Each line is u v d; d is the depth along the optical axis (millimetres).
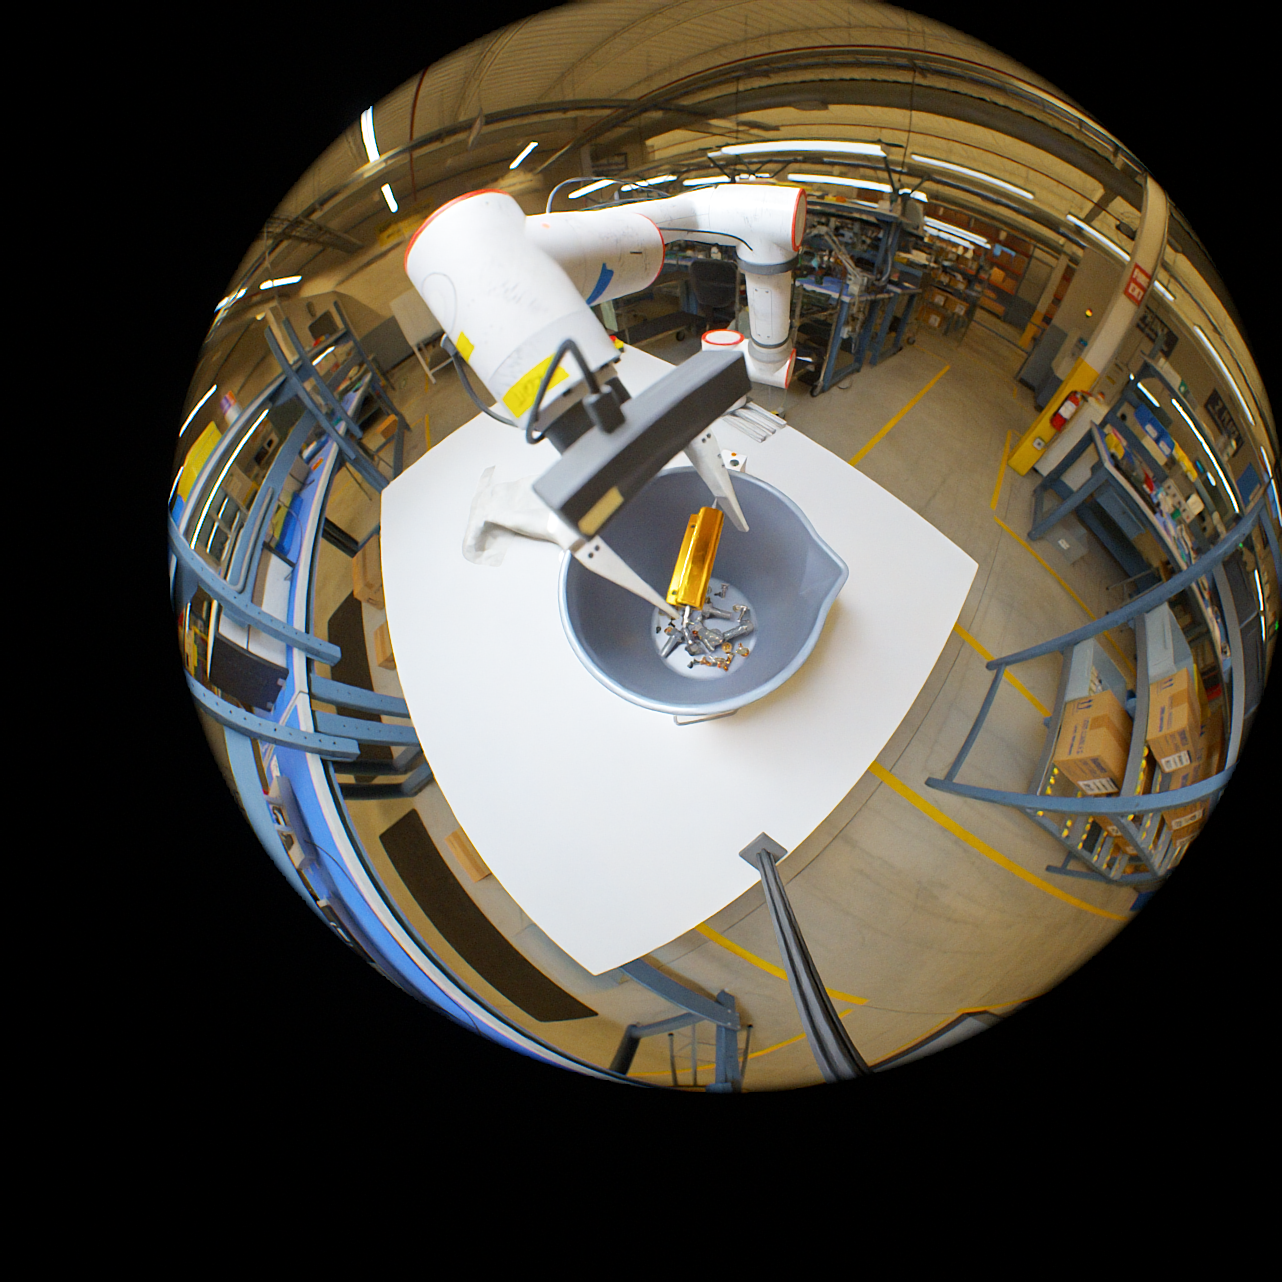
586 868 300
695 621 559
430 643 494
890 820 841
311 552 505
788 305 522
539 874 275
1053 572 1460
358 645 1061
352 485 1886
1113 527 1400
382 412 2747
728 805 388
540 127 1552
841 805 904
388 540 638
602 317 2118
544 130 1653
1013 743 935
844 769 416
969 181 2389
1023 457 1873
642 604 522
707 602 569
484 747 398
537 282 102
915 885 631
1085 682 546
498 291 92
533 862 288
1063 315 2028
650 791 396
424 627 512
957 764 843
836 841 816
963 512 1716
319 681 331
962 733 1015
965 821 770
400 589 556
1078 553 1400
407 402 2753
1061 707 573
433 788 764
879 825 835
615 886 287
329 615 1120
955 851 691
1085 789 359
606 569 188
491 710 441
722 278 1654
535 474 768
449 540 645
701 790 401
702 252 2108
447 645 498
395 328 3416
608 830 349
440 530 662
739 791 401
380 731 475
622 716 465
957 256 2542
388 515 692
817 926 576
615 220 137
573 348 88
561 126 1749
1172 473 1238
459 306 89
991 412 2519
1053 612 1303
